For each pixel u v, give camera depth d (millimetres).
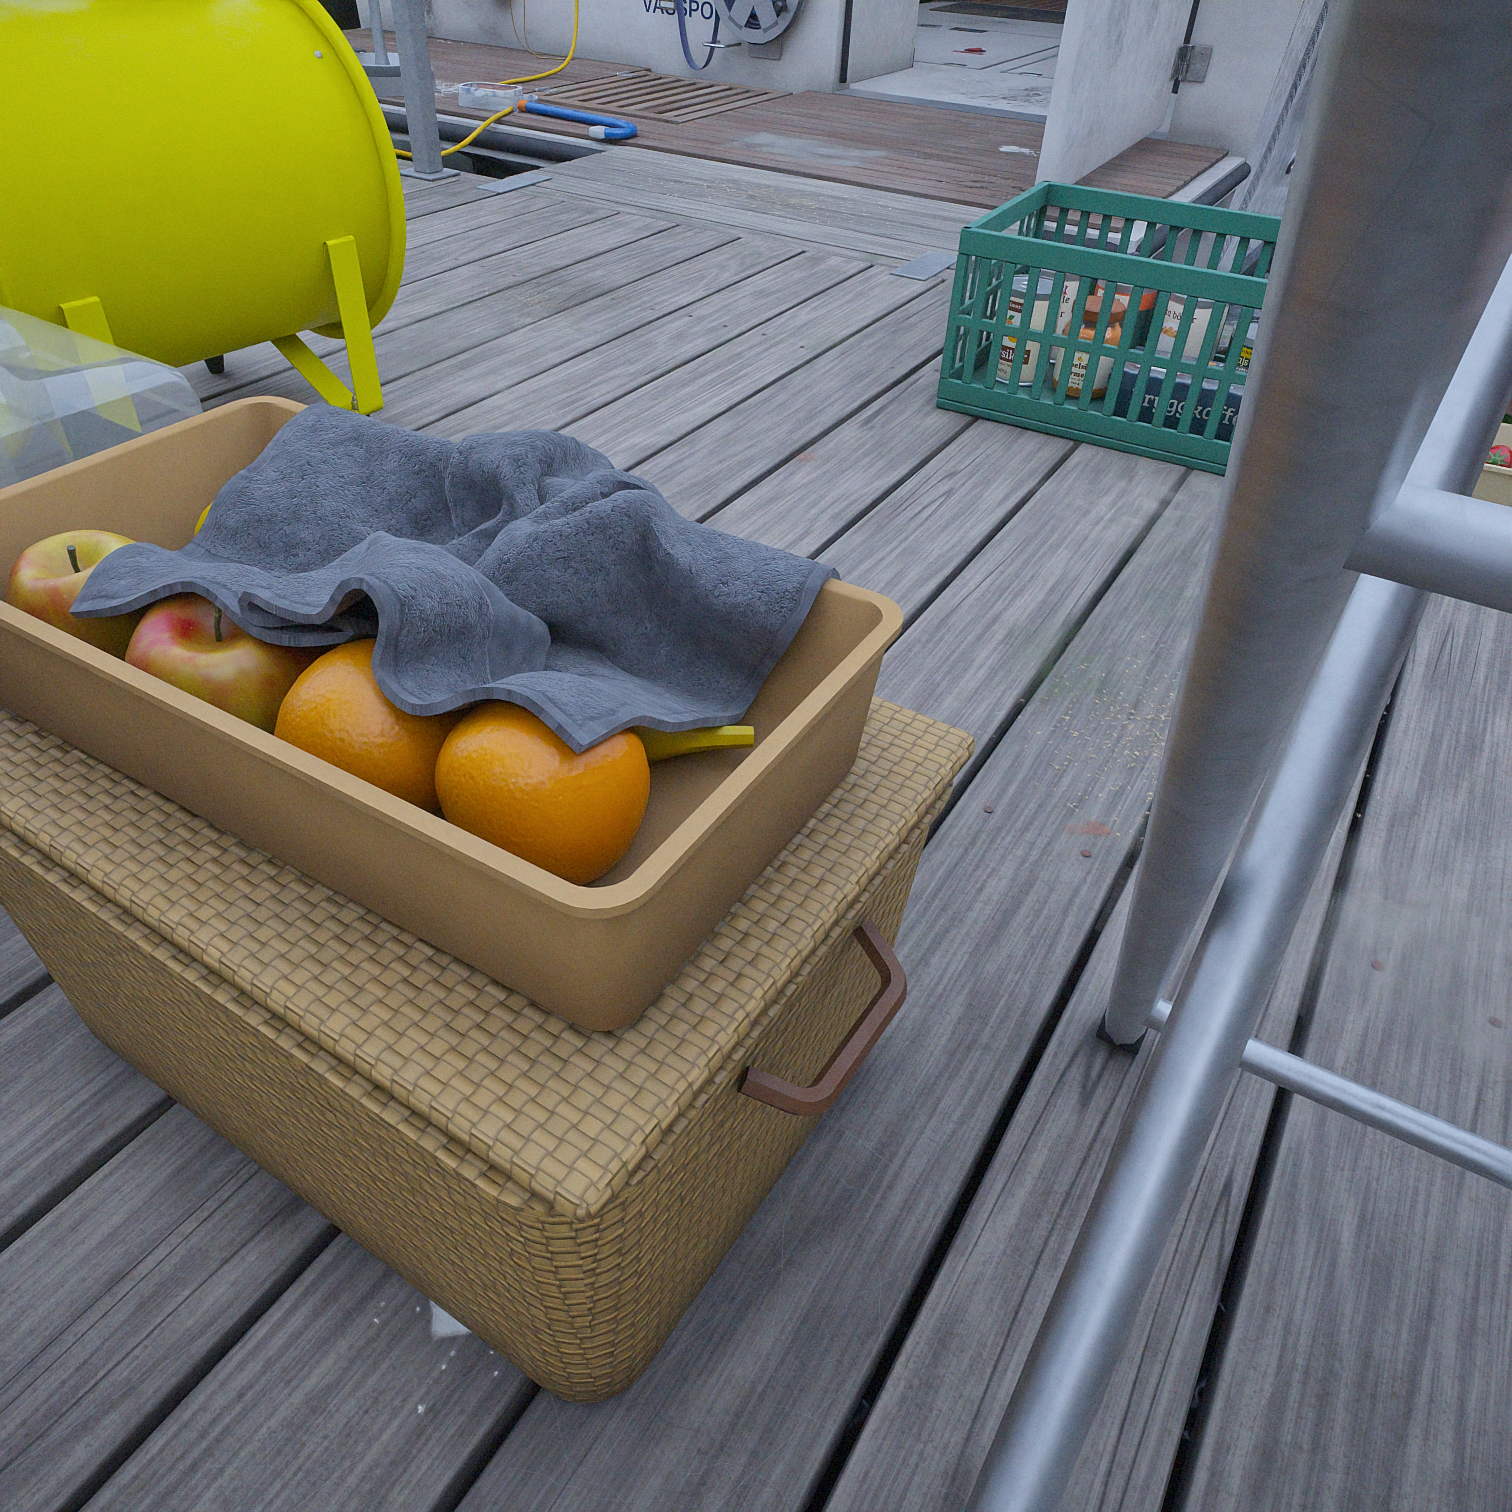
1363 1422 484
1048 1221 550
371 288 1183
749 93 2975
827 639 453
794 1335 503
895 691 890
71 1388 476
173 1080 548
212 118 973
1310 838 318
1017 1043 631
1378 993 669
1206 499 1178
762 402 1337
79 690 417
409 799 402
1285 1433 479
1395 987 673
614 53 3283
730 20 2990
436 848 337
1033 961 678
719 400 1339
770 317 1587
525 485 484
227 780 393
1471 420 323
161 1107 588
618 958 331
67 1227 530
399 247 1135
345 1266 520
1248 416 142
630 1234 377
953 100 2997
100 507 512
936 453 1266
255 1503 445
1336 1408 488
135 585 439
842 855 433
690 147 2425
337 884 397
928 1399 485
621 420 1283
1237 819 266
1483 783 827
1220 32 2511
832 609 445
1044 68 3504
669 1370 490
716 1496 453
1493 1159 486
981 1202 556
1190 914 345
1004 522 1143
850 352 1479
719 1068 374
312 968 381
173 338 1033
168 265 975
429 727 398
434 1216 411
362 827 356
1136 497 1175
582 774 367
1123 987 483
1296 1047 666
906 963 673
